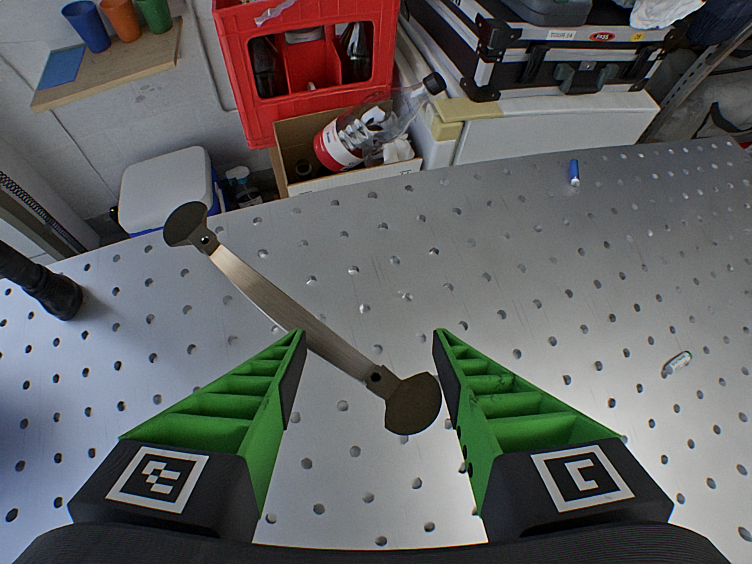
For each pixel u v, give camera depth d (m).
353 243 0.483
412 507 0.358
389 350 0.428
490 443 0.084
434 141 0.643
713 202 0.552
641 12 0.531
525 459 0.077
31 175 0.983
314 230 0.489
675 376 0.417
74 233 1.224
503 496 0.071
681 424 0.390
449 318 0.446
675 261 0.493
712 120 0.996
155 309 0.438
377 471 0.374
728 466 0.368
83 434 0.367
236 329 0.432
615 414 0.398
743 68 0.958
